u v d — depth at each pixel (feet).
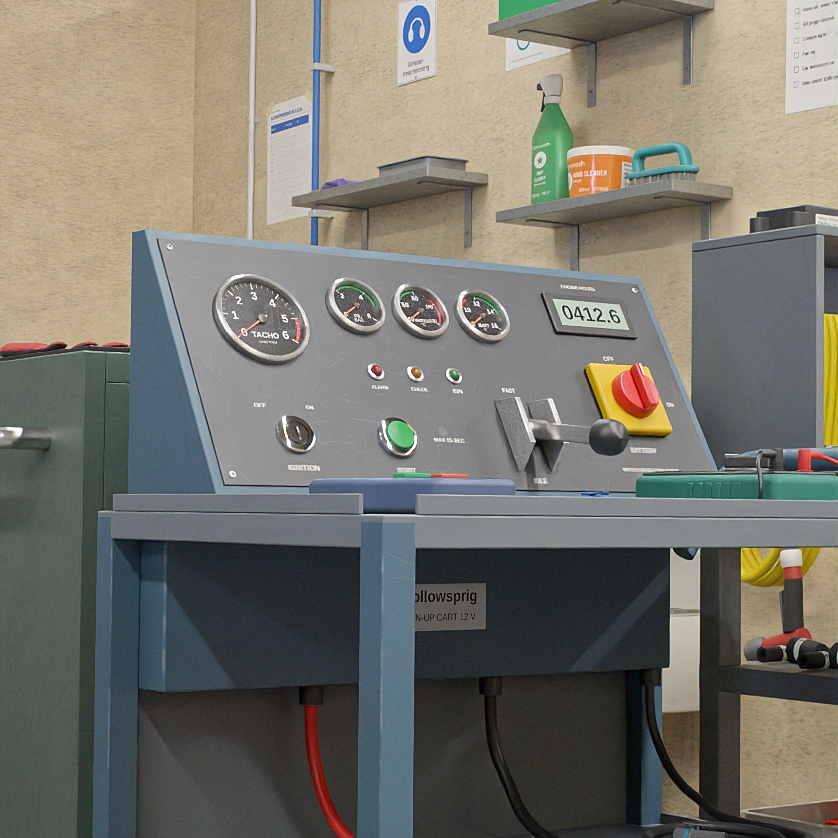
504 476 6.275
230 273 6.132
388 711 4.790
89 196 17.099
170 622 5.883
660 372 6.948
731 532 5.449
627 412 6.681
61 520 6.489
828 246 7.570
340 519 4.947
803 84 11.729
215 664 5.964
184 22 17.674
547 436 6.303
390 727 4.792
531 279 6.858
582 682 7.061
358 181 15.058
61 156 16.960
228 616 5.995
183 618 5.908
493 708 6.648
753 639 11.295
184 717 6.155
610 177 12.586
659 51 12.761
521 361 6.606
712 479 5.880
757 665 7.633
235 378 5.912
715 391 7.642
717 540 5.419
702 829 6.554
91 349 6.456
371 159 15.391
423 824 6.654
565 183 13.078
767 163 11.950
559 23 12.766
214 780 6.208
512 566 6.612
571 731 7.026
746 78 12.117
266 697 6.324
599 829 6.999
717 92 12.318
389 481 5.146
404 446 6.078
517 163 13.914
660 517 5.307
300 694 6.248
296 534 5.110
